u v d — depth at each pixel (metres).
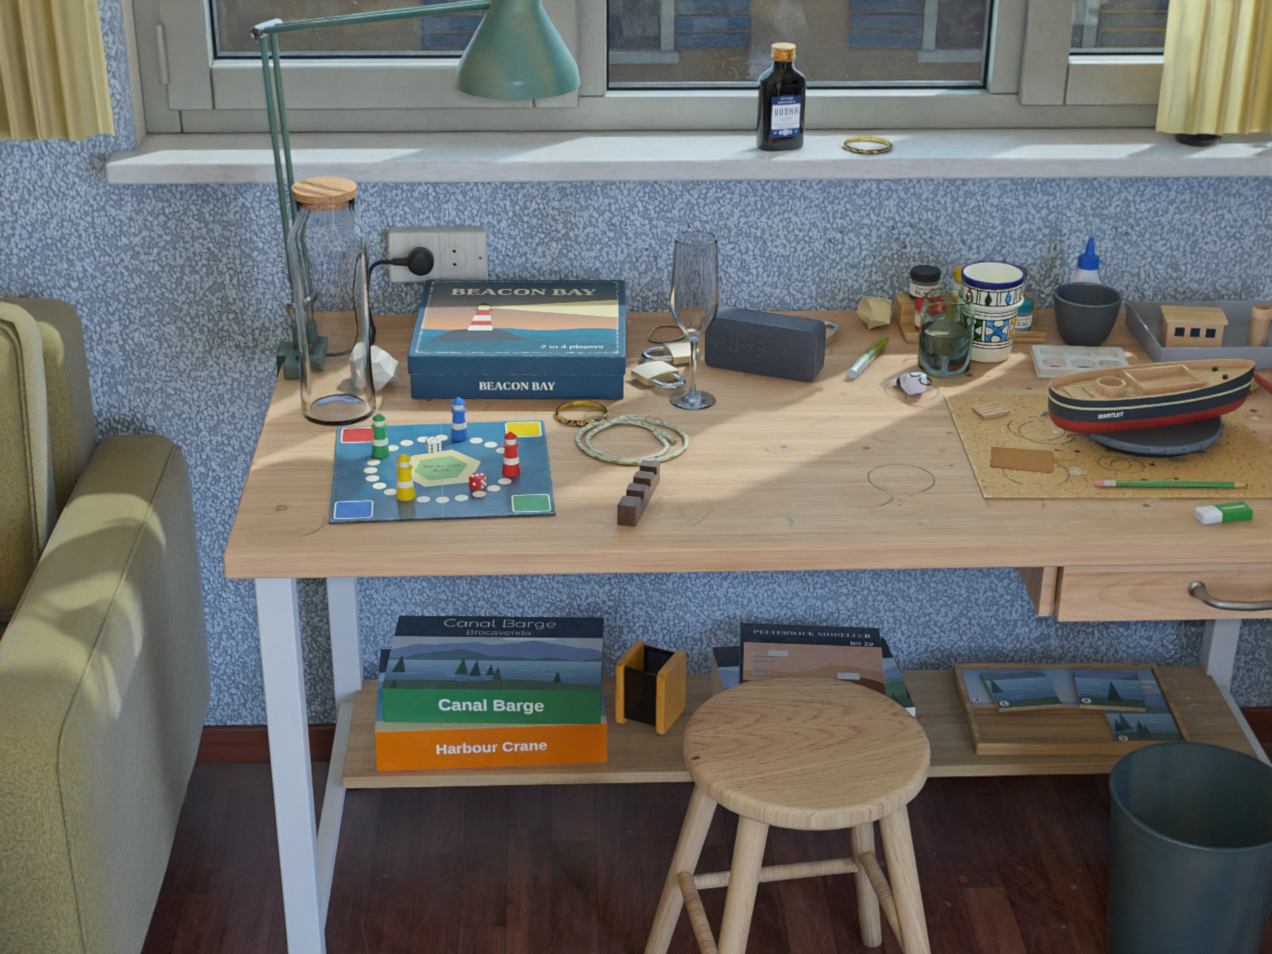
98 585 2.340
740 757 2.289
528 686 2.693
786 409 2.441
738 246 2.719
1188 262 2.758
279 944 2.667
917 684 2.928
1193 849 2.431
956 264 2.747
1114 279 2.765
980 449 2.333
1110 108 2.734
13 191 2.641
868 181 2.685
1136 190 2.709
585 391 2.458
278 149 2.451
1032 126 2.741
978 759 2.753
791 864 2.566
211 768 3.038
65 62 2.504
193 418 2.799
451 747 2.709
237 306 2.726
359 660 2.885
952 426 2.399
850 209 2.703
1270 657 3.059
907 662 3.033
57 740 2.075
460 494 2.215
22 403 2.495
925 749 2.303
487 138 2.685
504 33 2.211
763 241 2.718
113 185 2.644
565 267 2.723
